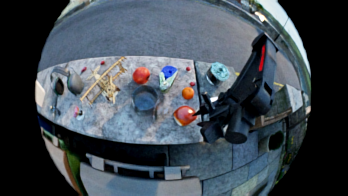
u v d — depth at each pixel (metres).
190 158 1.296
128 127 0.443
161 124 0.475
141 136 0.440
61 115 0.358
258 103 0.211
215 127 0.281
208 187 1.130
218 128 0.284
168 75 0.535
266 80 0.211
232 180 1.198
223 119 0.310
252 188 1.077
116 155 1.134
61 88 0.389
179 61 0.622
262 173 1.248
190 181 0.338
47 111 0.307
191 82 0.558
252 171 1.278
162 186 0.309
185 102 0.534
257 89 0.218
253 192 1.007
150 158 1.216
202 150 1.363
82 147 0.980
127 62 0.560
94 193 0.184
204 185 1.142
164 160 1.066
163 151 1.282
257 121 0.557
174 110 0.509
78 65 0.494
